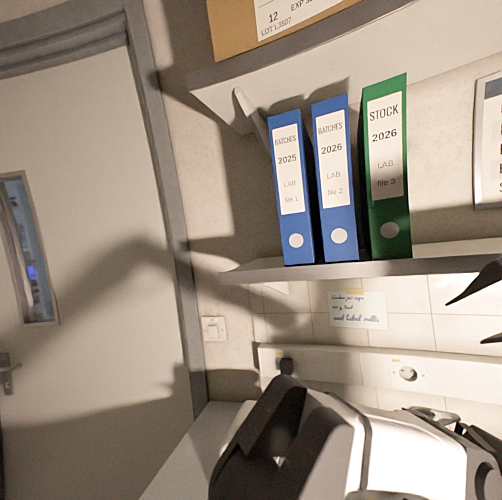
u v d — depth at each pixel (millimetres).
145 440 1145
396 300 726
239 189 834
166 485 685
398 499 595
